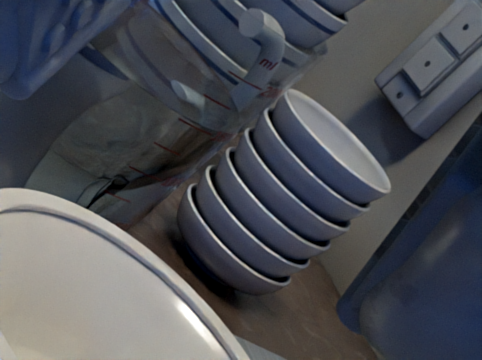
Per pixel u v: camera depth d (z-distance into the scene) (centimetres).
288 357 75.1
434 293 9.0
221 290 75.6
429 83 89.6
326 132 77.0
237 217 72.6
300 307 83.3
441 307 9.0
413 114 90.2
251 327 74.5
